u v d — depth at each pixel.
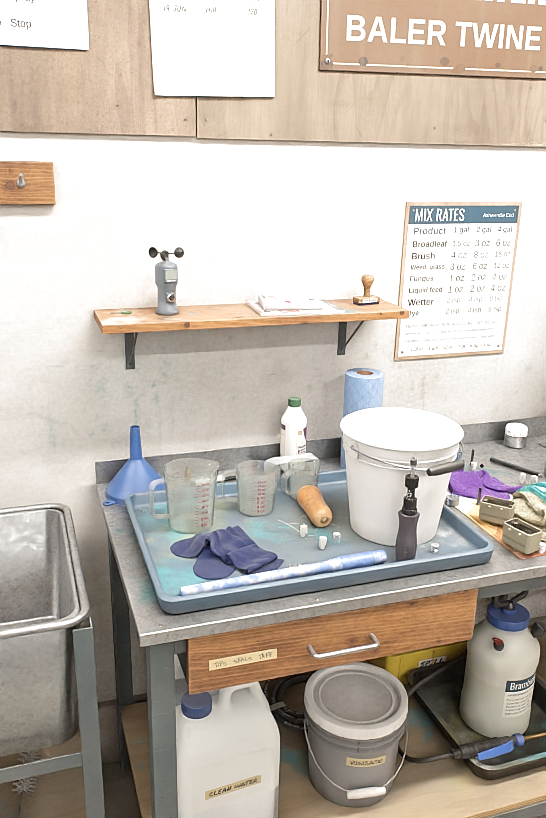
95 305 1.814
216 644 1.395
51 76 1.623
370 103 1.857
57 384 1.846
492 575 1.546
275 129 1.806
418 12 1.818
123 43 1.646
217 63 1.714
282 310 1.821
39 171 1.666
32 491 1.911
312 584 1.457
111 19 1.624
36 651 1.410
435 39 1.852
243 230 1.868
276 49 1.749
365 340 2.069
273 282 1.935
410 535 1.532
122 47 1.648
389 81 1.855
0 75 1.593
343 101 1.835
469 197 2.030
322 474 1.922
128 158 1.733
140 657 2.166
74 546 1.652
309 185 1.884
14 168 1.649
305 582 1.449
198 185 1.800
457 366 2.188
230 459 2.011
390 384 2.137
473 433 2.232
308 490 1.762
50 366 1.827
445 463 1.536
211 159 1.791
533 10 1.906
